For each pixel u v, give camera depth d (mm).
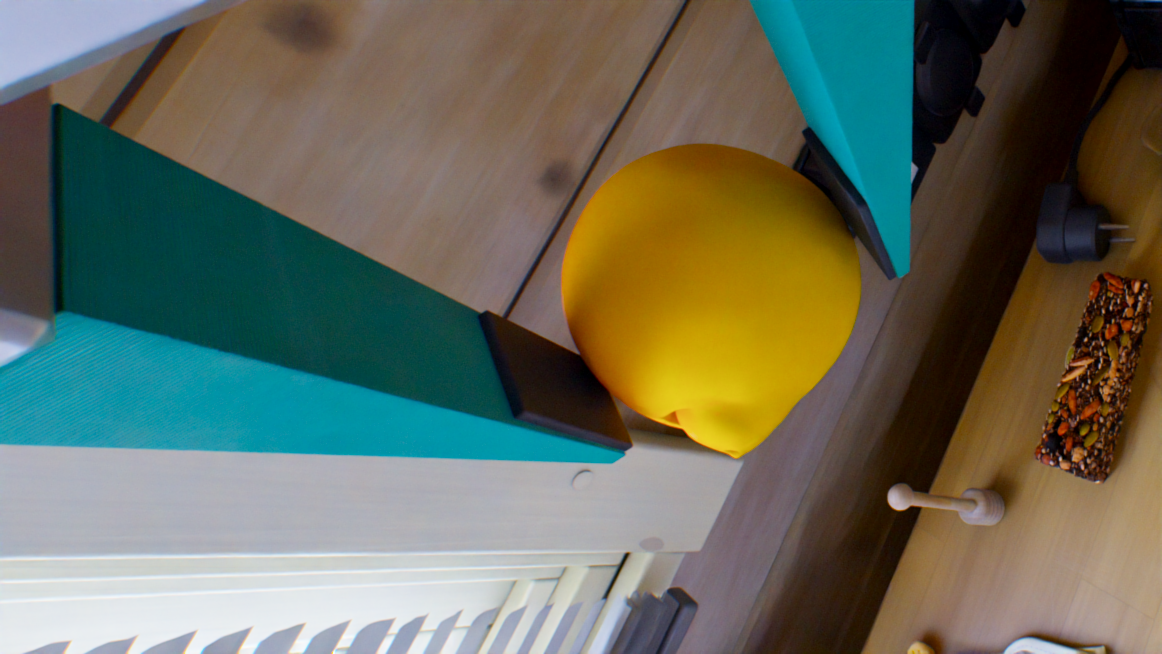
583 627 278
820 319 127
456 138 234
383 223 223
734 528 393
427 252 235
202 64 182
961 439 412
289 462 201
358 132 212
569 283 119
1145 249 402
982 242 544
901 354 489
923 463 554
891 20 81
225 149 190
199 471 185
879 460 500
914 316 491
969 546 383
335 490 212
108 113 176
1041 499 374
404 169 224
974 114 400
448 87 229
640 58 280
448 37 225
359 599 269
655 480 311
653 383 116
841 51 80
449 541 243
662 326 112
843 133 92
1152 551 337
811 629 482
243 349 64
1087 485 365
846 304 134
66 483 166
